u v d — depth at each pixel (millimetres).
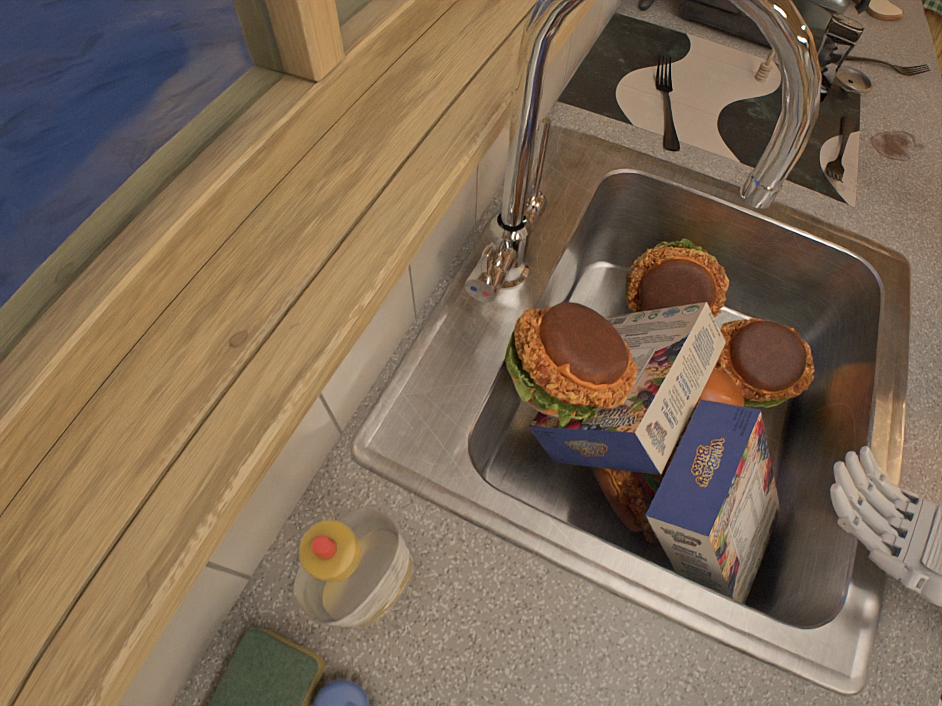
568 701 402
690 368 551
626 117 738
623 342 527
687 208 691
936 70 848
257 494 400
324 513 475
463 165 422
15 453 280
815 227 638
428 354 551
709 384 596
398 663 417
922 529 408
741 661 412
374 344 497
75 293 307
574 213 646
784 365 636
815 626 422
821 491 545
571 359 478
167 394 322
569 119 736
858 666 401
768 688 401
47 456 302
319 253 375
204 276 366
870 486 442
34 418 285
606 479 576
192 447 305
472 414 519
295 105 391
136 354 336
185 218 338
